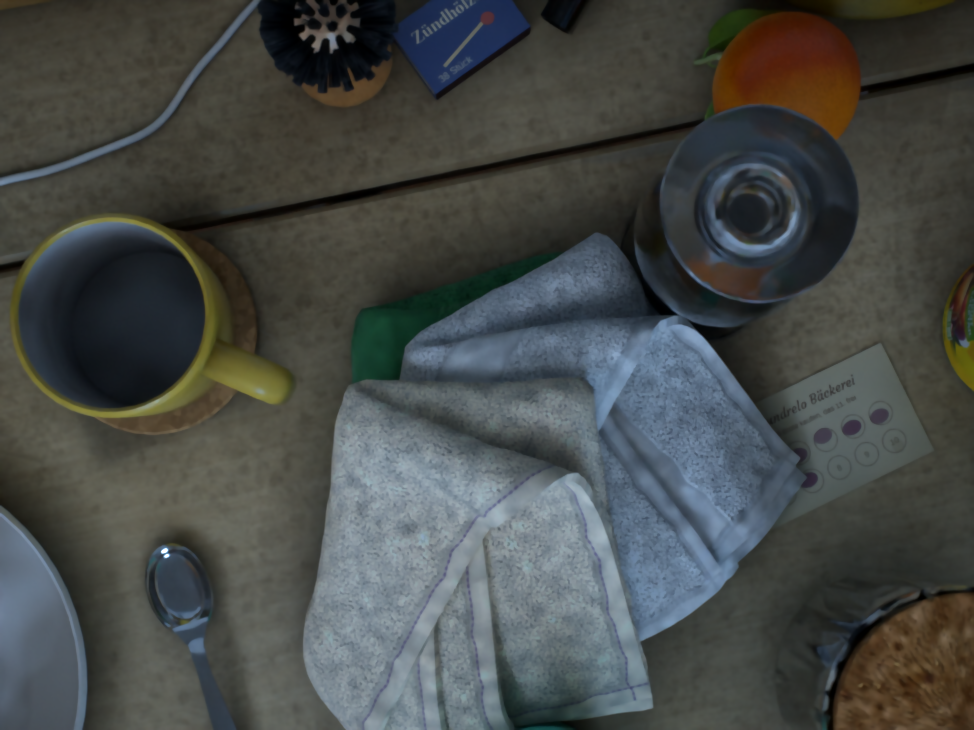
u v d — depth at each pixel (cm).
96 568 89.5
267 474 89.7
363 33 79.8
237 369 80.9
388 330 86.8
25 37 90.7
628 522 85.3
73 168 90.4
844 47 85.0
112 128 90.5
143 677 89.2
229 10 90.8
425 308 88.6
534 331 83.6
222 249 90.2
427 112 90.5
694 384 86.6
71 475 89.7
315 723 89.1
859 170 90.4
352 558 84.3
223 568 89.5
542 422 81.3
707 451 86.5
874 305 90.0
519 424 81.4
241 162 90.4
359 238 90.2
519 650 83.9
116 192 90.3
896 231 90.2
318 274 90.1
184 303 88.9
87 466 89.7
